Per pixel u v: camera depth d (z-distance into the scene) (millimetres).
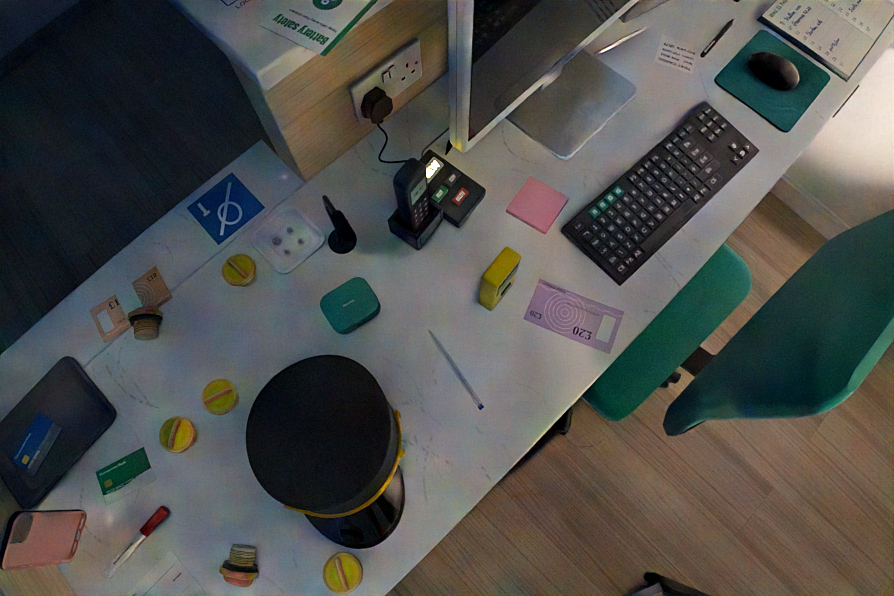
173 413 794
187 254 880
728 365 743
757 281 1614
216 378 810
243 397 799
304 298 849
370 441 659
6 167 1843
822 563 1341
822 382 539
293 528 737
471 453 764
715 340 1558
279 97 732
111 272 874
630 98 948
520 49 696
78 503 751
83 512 735
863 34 998
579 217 862
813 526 1375
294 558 723
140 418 792
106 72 1969
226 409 756
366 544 723
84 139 1866
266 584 713
